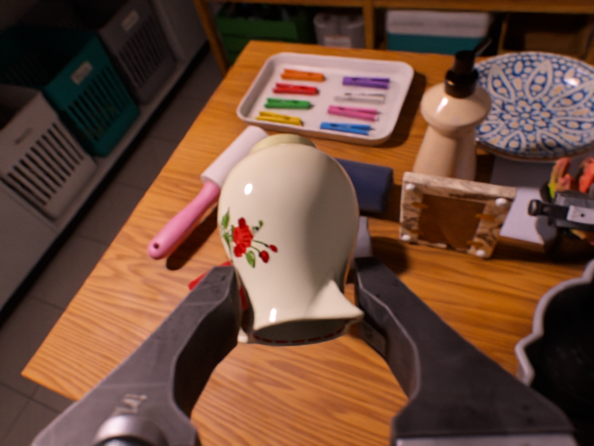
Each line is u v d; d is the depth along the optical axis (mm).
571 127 524
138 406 113
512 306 423
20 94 1578
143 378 122
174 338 135
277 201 157
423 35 1577
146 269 531
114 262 547
